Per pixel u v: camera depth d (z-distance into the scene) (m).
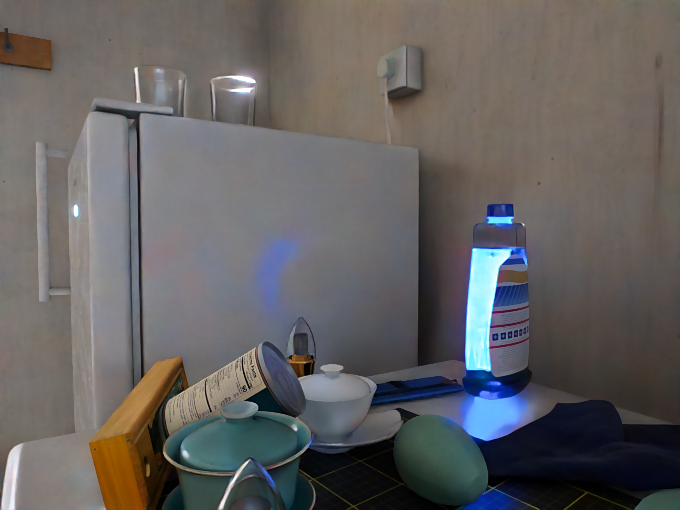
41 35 1.294
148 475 0.329
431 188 0.988
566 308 0.739
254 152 0.735
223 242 0.713
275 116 1.622
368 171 0.852
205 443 0.293
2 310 1.267
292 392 0.398
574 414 0.502
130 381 0.650
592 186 0.699
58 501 0.352
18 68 1.268
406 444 0.345
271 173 0.751
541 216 0.773
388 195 0.878
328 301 0.815
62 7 1.318
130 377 0.650
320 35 1.356
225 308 0.718
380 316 0.877
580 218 0.716
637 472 0.358
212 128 0.698
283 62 1.561
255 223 0.739
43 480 0.382
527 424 0.494
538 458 0.392
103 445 0.310
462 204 0.917
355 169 0.837
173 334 0.678
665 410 0.621
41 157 0.998
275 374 0.384
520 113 0.801
